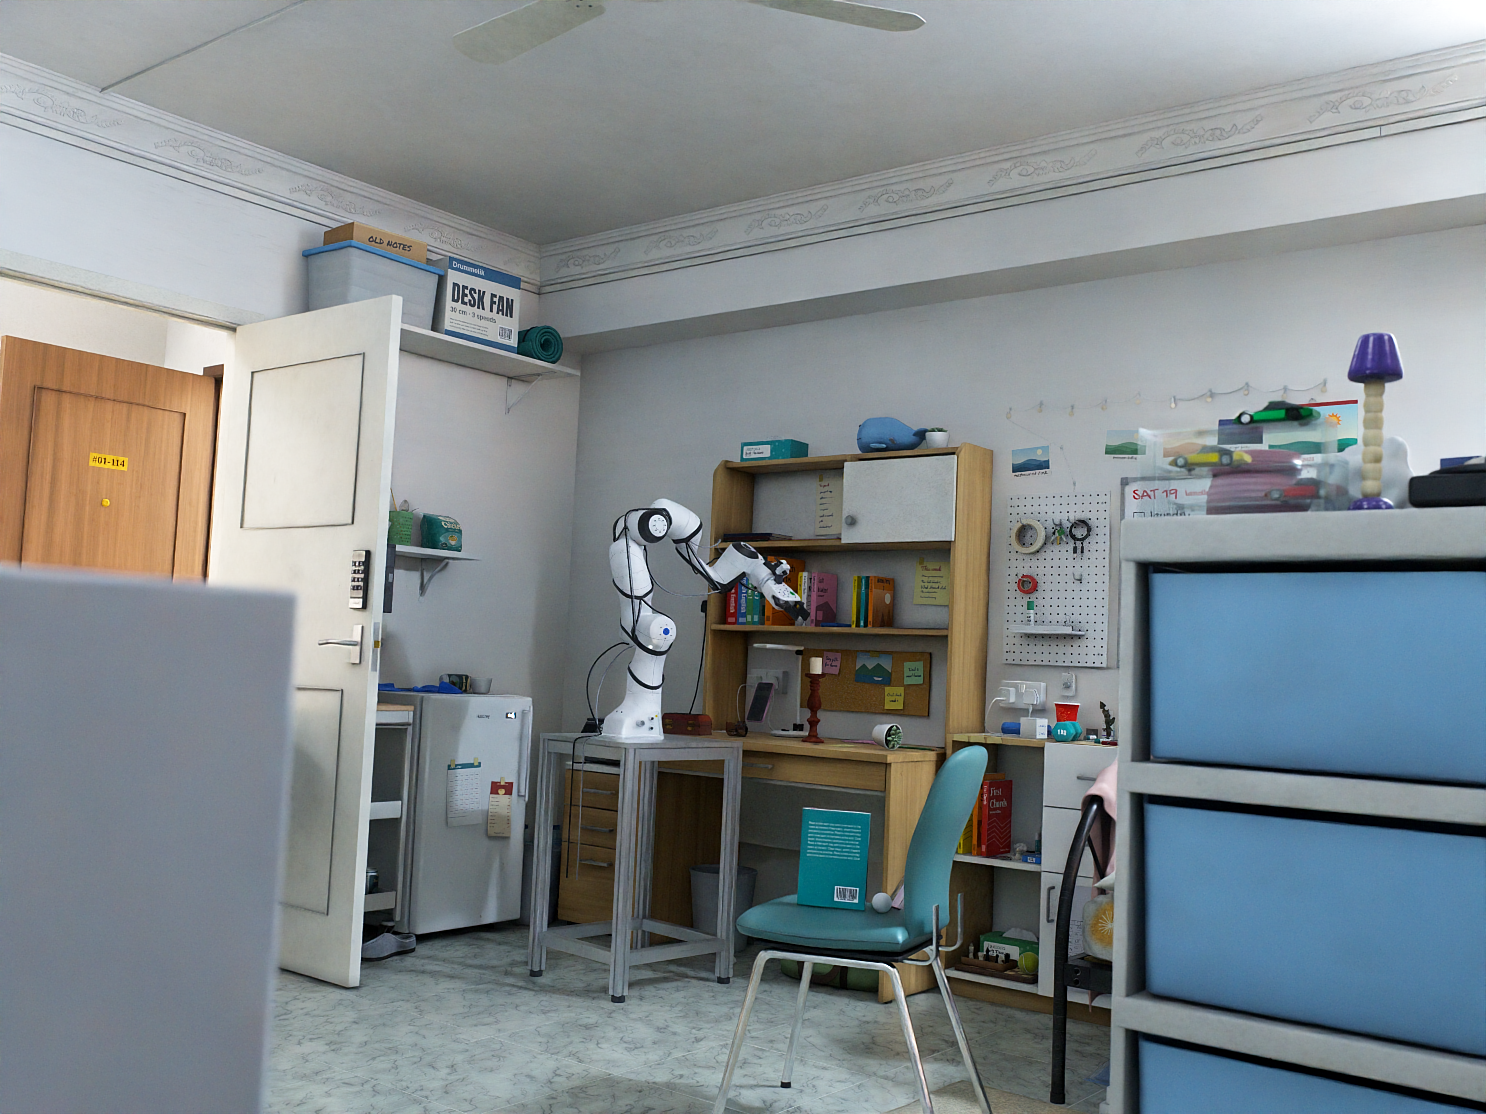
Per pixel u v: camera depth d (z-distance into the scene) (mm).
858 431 4858
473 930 4986
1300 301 4126
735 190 4883
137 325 5920
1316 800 1197
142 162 4438
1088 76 3834
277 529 4447
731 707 5200
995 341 4749
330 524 4260
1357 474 1330
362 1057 3378
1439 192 3666
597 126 4352
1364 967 1175
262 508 4510
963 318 4835
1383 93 3727
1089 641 4421
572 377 5952
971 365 4799
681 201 5025
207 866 293
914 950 2942
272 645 306
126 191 4412
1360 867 1182
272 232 4821
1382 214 3794
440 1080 3224
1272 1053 1201
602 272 5558
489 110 4262
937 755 4392
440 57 3897
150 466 5512
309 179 4856
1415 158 3711
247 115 4389
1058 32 3581
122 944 278
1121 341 4465
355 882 4051
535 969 4295
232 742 298
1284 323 4149
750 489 5307
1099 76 3831
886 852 4172
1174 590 1303
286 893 4250
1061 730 4153
